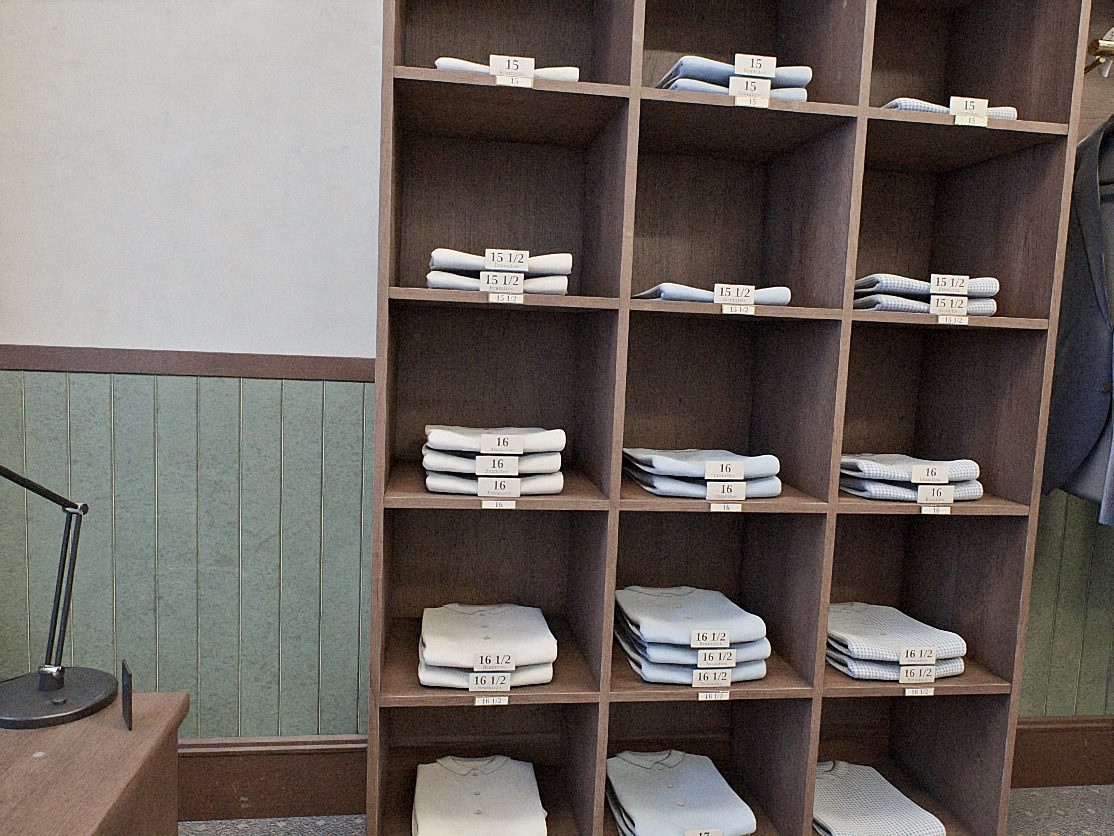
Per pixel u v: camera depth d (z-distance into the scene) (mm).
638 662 1546
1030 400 1541
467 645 1505
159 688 1736
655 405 1817
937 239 1842
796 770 1572
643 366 1804
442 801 1615
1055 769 2050
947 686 1551
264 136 1654
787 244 1679
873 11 1394
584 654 1607
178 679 1739
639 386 1807
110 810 949
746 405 1846
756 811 1716
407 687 1442
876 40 1799
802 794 1544
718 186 1785
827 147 1517
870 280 1523
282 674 1769
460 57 1682
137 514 1693
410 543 1773
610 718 1880
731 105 1378
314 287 1698
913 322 1464
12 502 1657
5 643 1683
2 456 1645
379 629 1387
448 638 1530
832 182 1494
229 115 1641
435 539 1780
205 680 1747
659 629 1492
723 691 1484
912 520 1908
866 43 1398
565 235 1750
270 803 1783
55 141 1602
